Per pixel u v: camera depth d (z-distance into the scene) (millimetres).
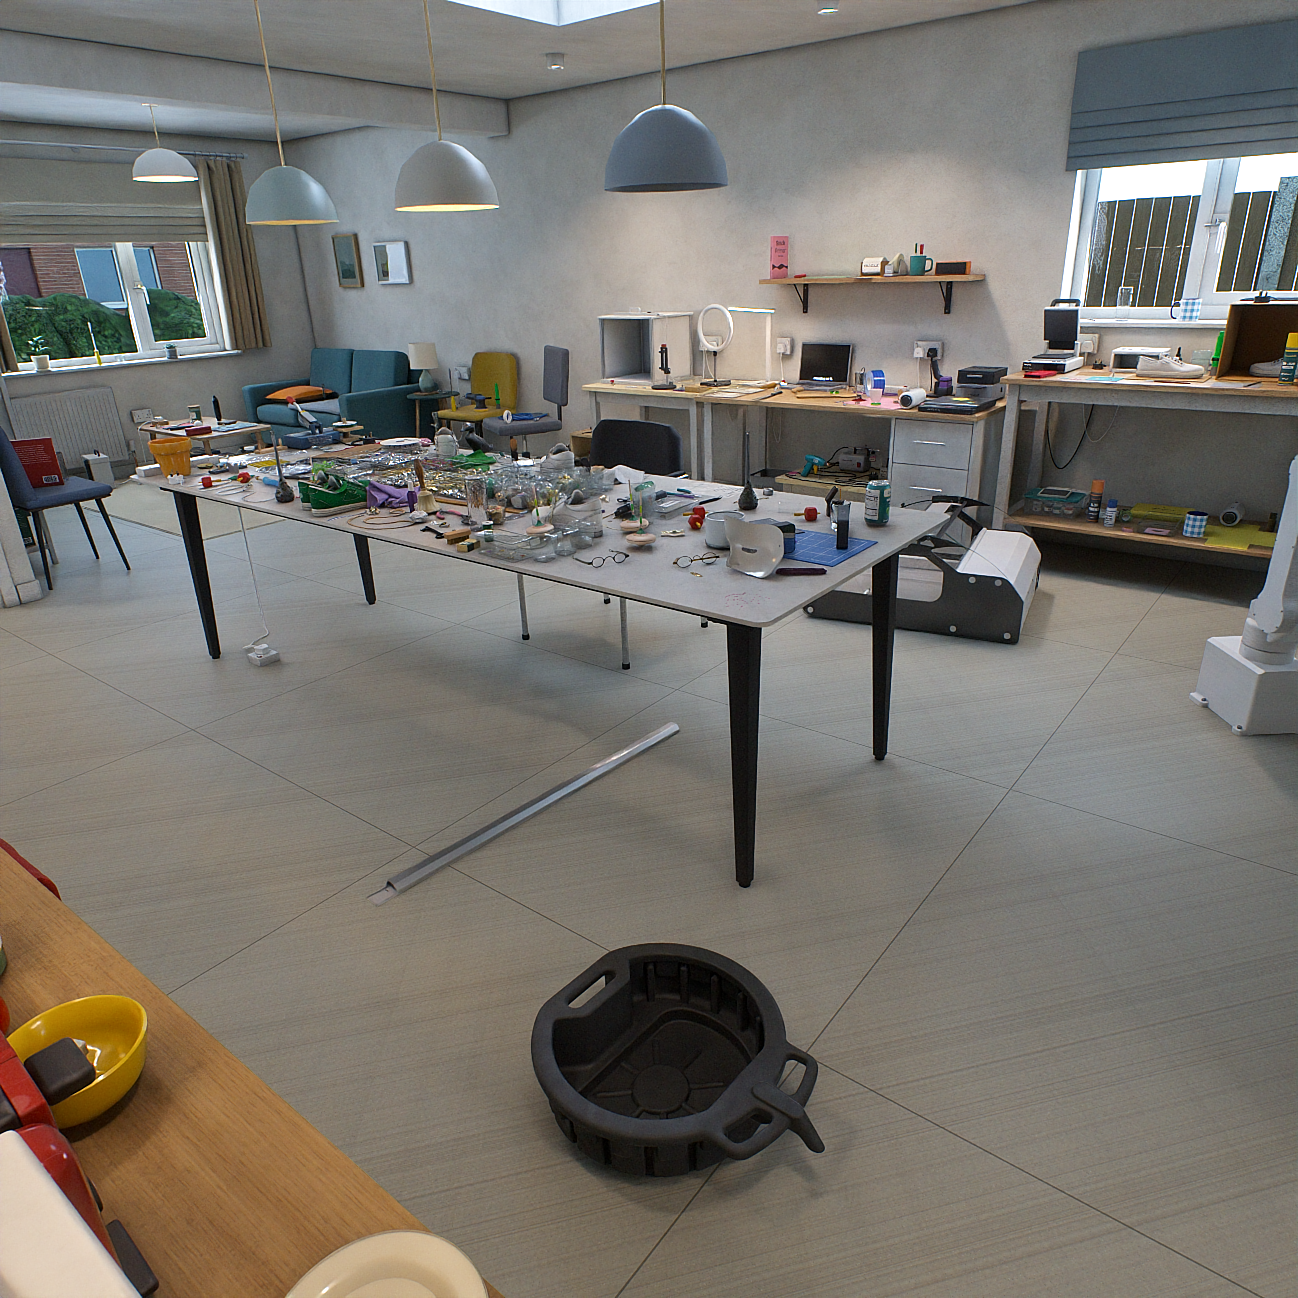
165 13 3823
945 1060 1780
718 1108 1512
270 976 2056
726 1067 1781
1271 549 3824
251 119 6508
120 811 2715
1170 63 3877
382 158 6993
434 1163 1612
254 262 7537
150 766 2959
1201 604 3961
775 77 4963
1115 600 4041
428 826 2587
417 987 2009
